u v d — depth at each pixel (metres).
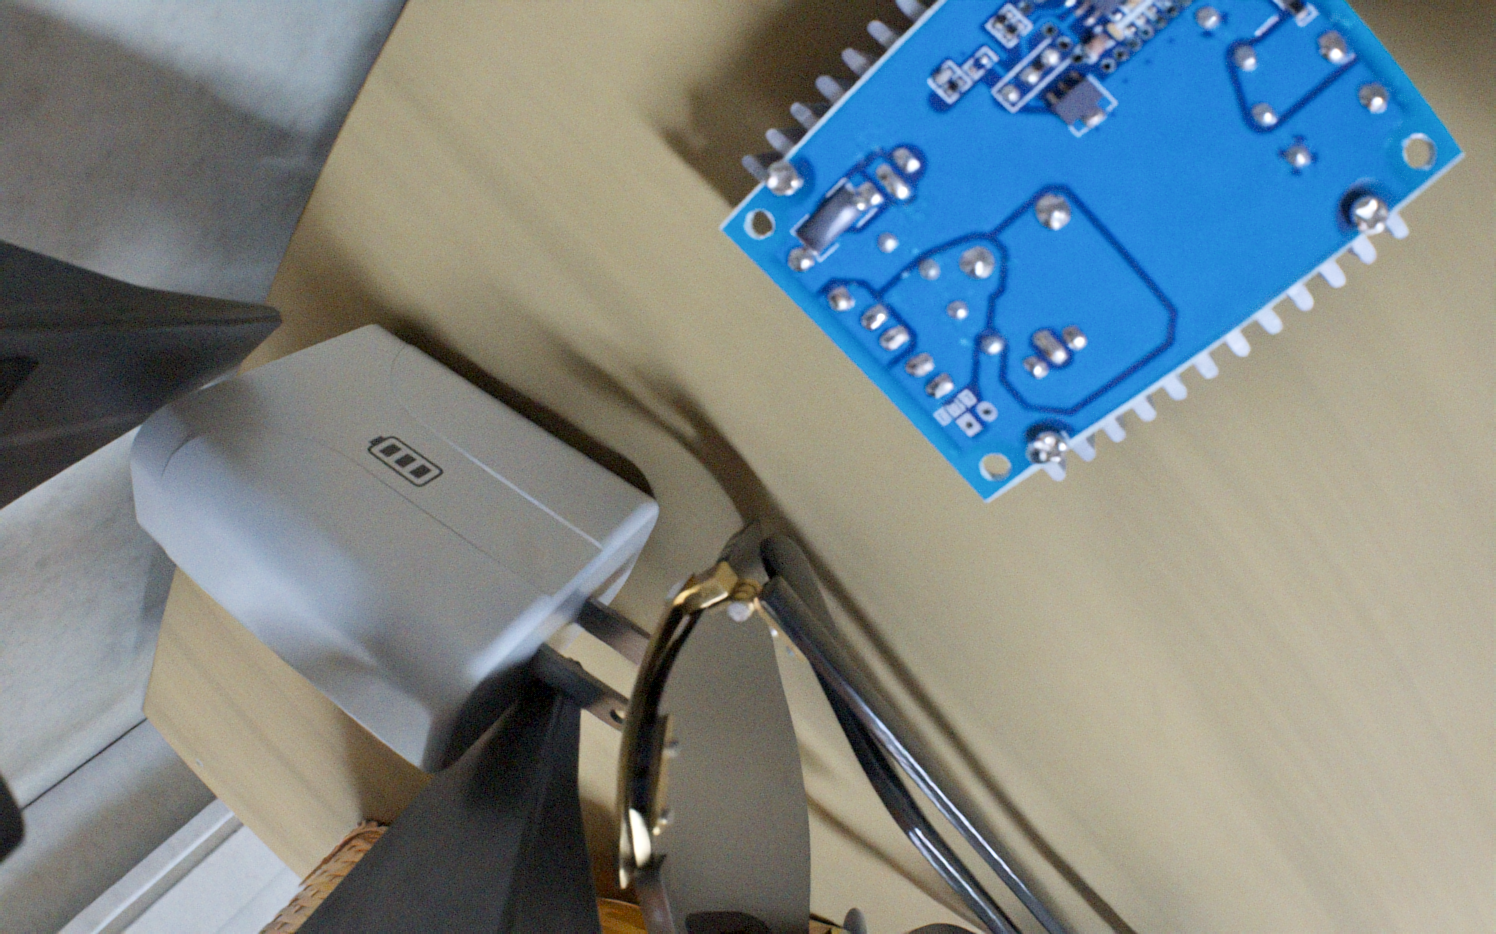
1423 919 0.102
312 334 0.151
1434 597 0.084
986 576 0.112
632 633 0.115
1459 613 0.083
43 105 0.096
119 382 0.082
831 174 0.076
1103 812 0.121
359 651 0.088
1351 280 0.076
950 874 0.095
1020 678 0.117
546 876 0.075
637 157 0.107
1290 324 0.082
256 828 0.319
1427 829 0.096
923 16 0.067
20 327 0.058
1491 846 0.091
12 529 0.176
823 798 0.146
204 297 0.090
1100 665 0.110
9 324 0.057
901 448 0.110
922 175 0.073
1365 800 0.099
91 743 0.386
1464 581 0.082
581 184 0.113
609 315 0.120
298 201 0.177
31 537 0.187
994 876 0.138
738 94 0.098
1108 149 0.064
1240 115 0.058
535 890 0.072
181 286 0.166
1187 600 0.101
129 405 0.089
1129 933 0.131
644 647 0.116
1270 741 0.103
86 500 0.200
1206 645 0.102
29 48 0.085
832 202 0.077
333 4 0.131
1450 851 0.095
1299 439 0.086
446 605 0.092
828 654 0.091
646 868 0.078
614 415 0.128
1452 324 0.072
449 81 0.114
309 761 0.246
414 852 0.089
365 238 0.134
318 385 0.115
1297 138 0.057
